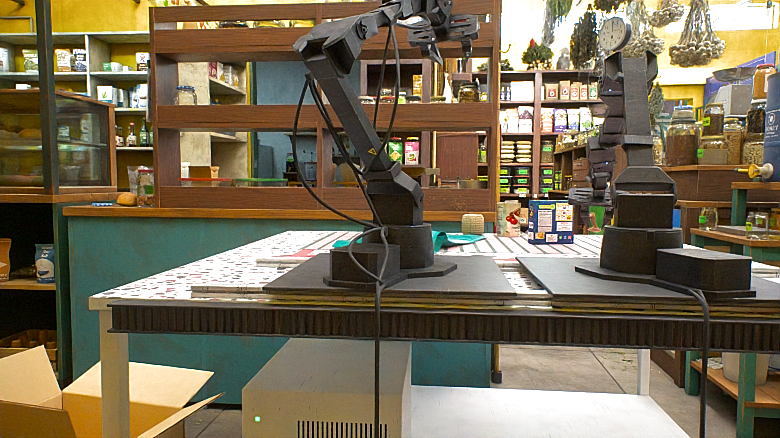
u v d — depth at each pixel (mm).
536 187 6804
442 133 4054
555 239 1581
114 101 4238
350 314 783
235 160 4350
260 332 797
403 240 910
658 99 6603
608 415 1699
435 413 1699
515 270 1098
